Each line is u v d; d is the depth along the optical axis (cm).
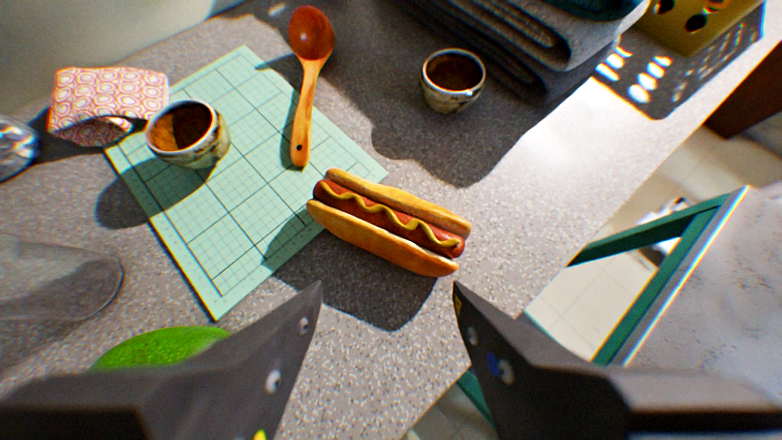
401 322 23.2
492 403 8.6
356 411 20.8
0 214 27.9
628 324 23.7
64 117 28.3
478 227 26.4
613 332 24.4
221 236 26.2
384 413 20.7
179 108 26.6
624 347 21.8
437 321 23.2
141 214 27.6
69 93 29.0
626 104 31.9
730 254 23.5
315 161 29.3
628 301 108.3
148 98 31.2
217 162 29.1
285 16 39.4
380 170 28.7
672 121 30.9
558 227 26.2
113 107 28.8
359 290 24.3
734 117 128.8
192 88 33.8
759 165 131.1
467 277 24.6
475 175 28.6
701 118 30.9
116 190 28.7
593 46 24.9
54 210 28.0
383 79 34.2
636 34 36.6
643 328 21.8
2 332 23.5
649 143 29.8
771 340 20.8
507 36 29.2
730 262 23.2
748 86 119.5
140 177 28.9
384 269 25.0
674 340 21.0
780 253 23.4
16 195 28.7
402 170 29.0
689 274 22.9
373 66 35.1
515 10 27.5
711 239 24.1
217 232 26.3
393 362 22.1
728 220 24.7
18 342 23.1
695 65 34.2
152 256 25.9
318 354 22.4
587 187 27.8
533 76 30.3
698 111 31.3
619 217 122.1
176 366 5.9
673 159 133.3
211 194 28.0
